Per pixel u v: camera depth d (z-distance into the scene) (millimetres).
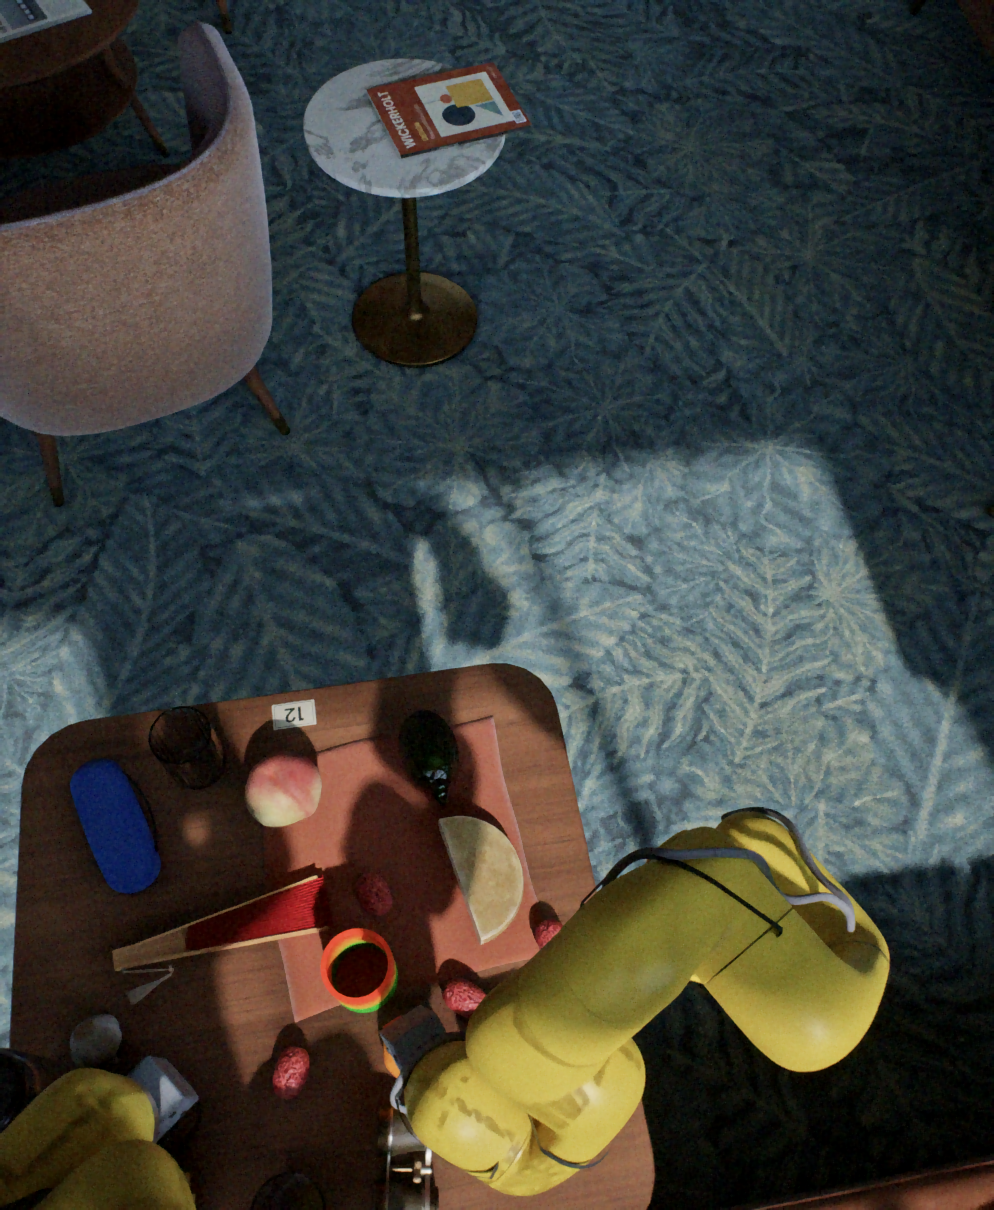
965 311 2564
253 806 1090
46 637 2058
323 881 1111
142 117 2632
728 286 2579
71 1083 669
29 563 2138
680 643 2097
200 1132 994
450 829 1112
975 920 1850
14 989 1050
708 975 672
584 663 2069
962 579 2191
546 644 2086
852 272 2616
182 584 2125
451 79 2068
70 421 1942
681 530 2228
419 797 1159
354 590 2132
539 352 2456
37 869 1108
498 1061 675
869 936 809
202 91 1782
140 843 1087
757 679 2064
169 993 1053
